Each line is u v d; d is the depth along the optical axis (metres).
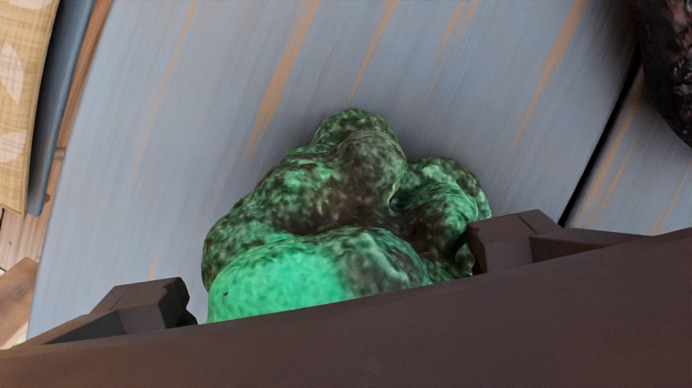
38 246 0.951
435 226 0.117
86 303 0.173
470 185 0.149
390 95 0.154
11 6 0.364
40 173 0.437
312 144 0.137
